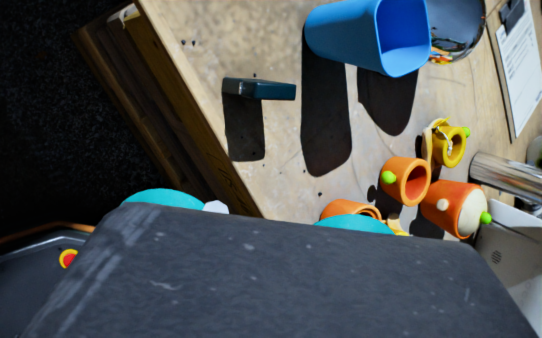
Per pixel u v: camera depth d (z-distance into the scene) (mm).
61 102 921
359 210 394
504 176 527
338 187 433
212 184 600
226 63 324
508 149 647
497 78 564
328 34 319
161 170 902
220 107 332
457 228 473
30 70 860
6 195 904
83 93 950
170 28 290
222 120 337
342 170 428
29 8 814
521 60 587
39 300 774
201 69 314
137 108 693
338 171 426
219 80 325
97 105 980
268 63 344
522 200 709
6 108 852
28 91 872
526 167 509
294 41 352
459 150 489
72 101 940
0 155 872
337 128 408
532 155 689
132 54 474
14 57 830
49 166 951
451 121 519
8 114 859
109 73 650
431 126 479
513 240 573
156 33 288
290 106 370
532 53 607
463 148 488
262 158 369
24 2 803
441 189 497
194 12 296
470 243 656
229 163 362
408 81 449
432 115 491
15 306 746
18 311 752
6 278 722
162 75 388
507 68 565
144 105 625
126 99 679
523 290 540
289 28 345
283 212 401
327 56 344
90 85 955
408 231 531
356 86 406
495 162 545
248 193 377
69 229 853
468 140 558
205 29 305
